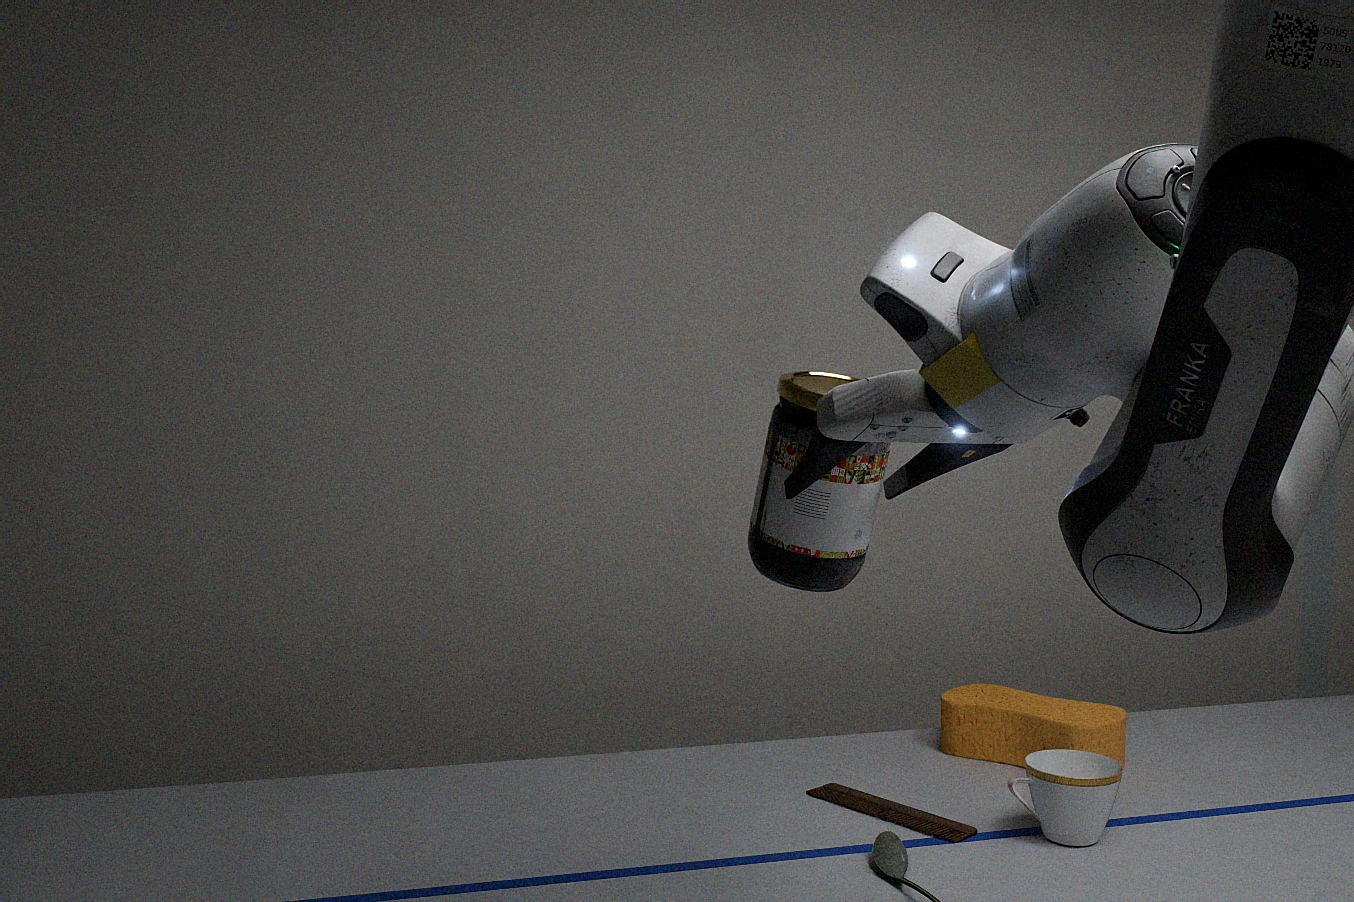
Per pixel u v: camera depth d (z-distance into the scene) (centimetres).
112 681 150.3
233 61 148.6
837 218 168.6
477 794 129.0
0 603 146.6
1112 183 58.5
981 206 173.6
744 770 137.0
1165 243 56.5
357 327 154.3
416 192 154.9
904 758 141.3
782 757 141.4
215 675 153.2
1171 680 186.7
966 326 68.1
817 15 165.8
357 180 153.1
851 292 169.8
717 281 165.1
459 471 158.7
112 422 148.2
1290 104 44.8
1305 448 58.6
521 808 125.2
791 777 134.8
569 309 160.6
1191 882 108.4
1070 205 60.7
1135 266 57.5
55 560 147.8
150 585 150.6
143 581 150.4
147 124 146.8
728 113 163.8
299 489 154.0
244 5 148.4
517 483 160.6
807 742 146.9
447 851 114.3
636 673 166.3
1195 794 130.2
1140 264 57.3
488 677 161.5
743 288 166.1
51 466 146.9
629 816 123.2
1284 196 45.1
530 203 158.4
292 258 151.9
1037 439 178.3
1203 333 49.8
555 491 161.9
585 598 163.9
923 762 140.0
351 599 156.5
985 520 177.2
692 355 165.0
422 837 117.5
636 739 167.0
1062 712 137.9
